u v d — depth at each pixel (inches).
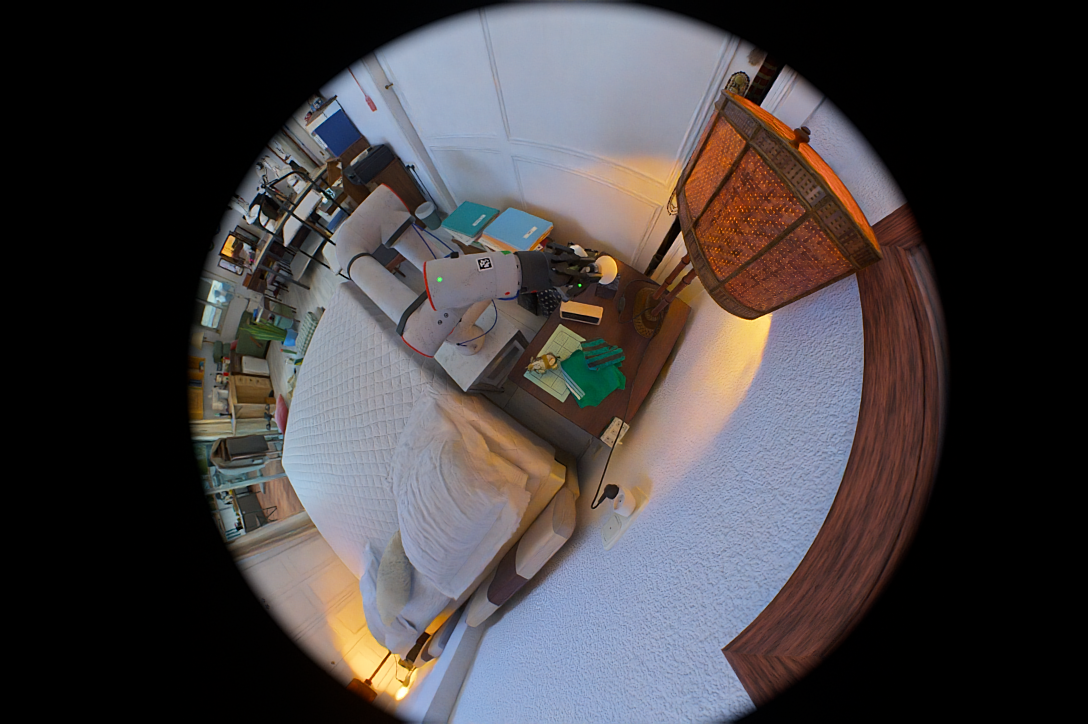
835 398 4.57
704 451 12.19
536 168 26.16
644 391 27.47
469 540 16.28
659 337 28.30
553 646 7.83
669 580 7.14
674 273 19.66
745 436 9.35
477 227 34.11
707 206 7.42
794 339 8.35
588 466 36.14
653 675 2.86
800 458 5.26
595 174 23.03
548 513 22.51
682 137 11.72
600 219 32.24
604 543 14.51
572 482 30.60
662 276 35.00
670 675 2.49
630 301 28.90
